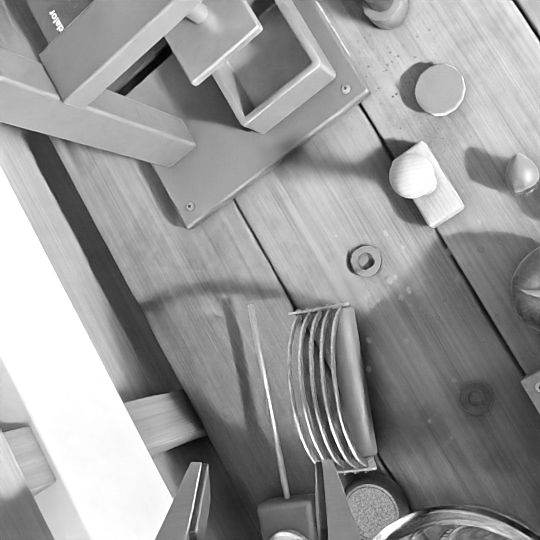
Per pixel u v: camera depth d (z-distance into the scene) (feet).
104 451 1.802
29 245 1.988
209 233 2.170
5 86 1.459
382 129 1.952
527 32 1.798
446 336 1.923
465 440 1.922
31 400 1.690
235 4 1.614
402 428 1.985
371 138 1.965
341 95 1.948
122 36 1.511
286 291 2.110
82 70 1.554
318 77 1.892
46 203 2.431
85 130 1.747
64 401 1.779
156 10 1.477
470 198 1.876
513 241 1.843
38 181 2.460
